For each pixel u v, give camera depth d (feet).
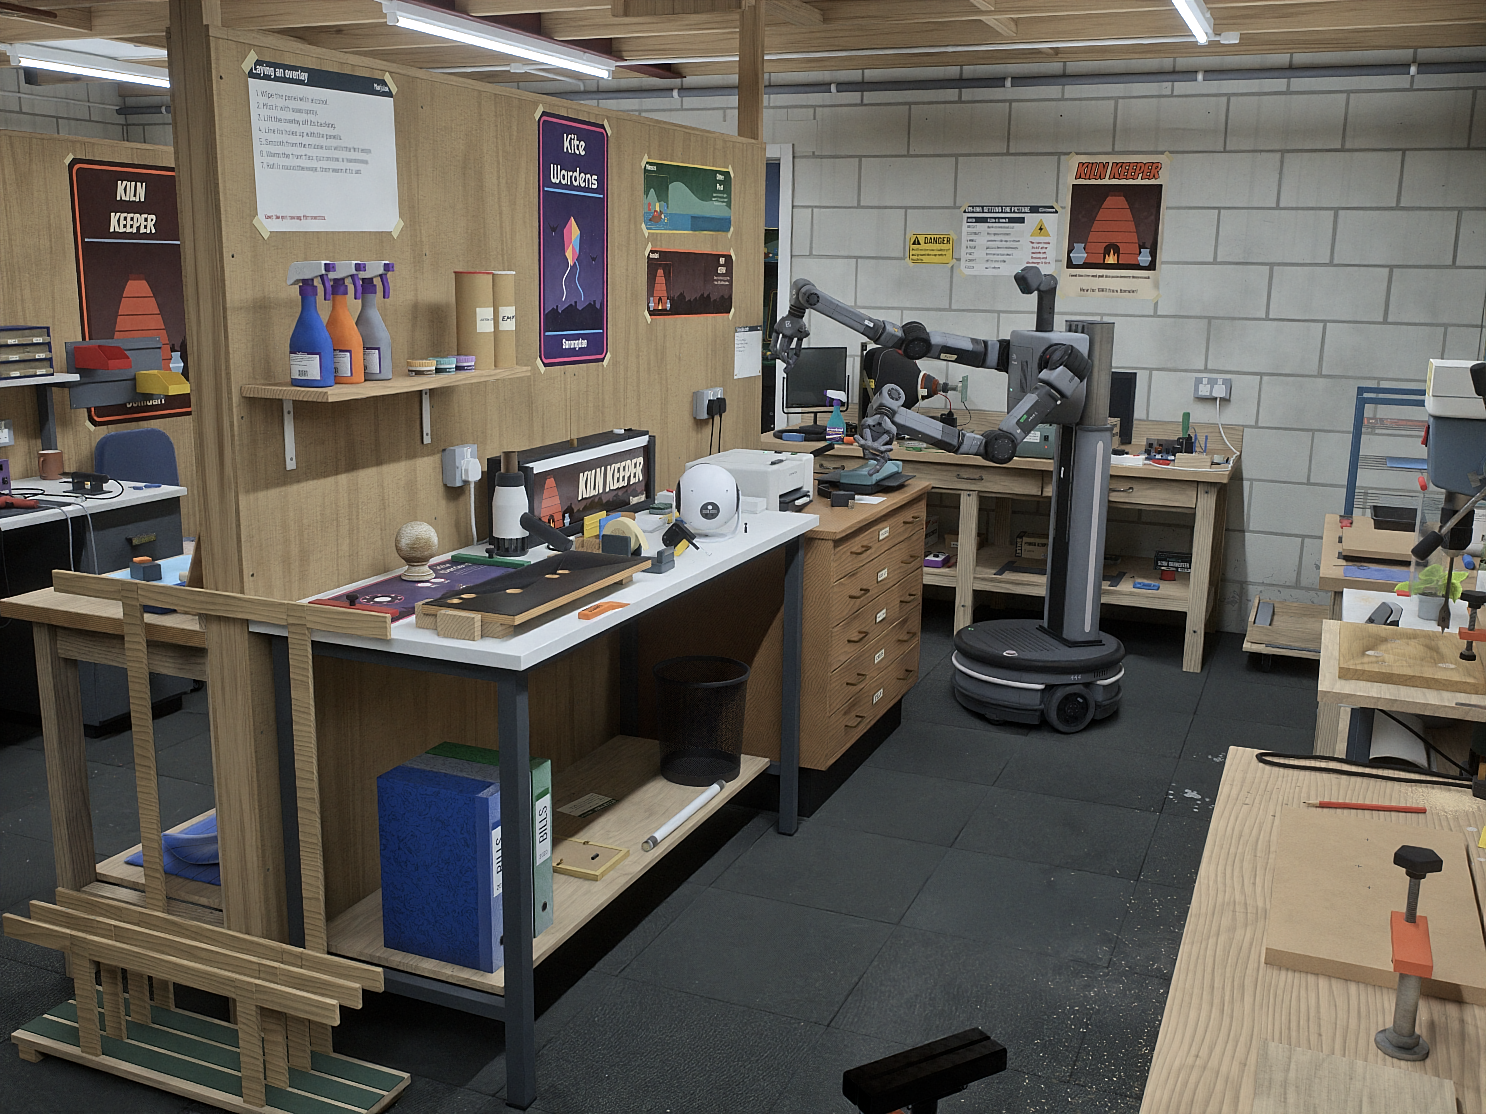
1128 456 17.884
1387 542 12.514
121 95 25.854
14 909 11.109
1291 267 18.831
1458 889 4.952
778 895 11.563
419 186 9.773
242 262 8.279
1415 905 4.169
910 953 10.633
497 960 8.850
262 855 8.947
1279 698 17.025
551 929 9.408
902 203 20.722
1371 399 14.466
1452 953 4.489
